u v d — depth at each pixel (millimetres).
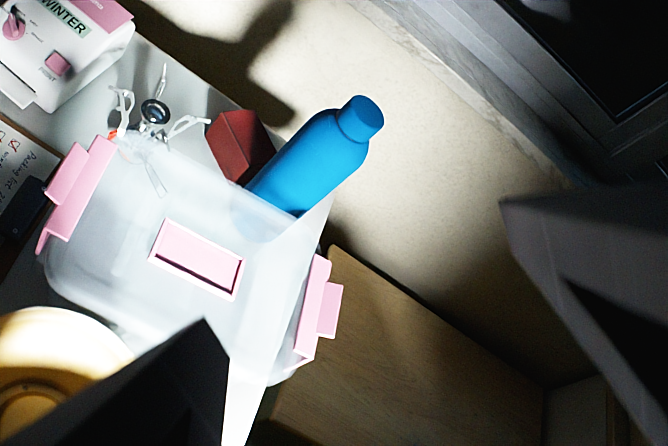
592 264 60
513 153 911
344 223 1140
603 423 1178
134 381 69
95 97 616
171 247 456
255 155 654
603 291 60
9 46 517
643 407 60
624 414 1198
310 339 492
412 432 1032
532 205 75
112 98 630
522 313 1204
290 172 565
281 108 968
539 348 1283
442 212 1049
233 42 891
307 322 498
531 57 860
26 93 540
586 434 1201
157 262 442
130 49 678
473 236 1073
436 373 1139
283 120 986
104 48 570
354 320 1074
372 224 1121
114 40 580
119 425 63
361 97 527
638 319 64
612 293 58
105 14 580
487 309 1224
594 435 1180
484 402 1185
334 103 932
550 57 850
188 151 664
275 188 586
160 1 863
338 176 553
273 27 854
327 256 1115
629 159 932
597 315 67
